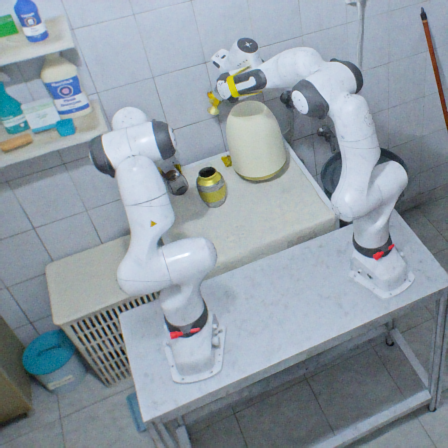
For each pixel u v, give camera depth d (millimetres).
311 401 2472
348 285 1873
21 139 1870
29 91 1975
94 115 2013
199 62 2198
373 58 2569
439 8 2575
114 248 2437
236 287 1888
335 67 1613
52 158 2153
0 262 2308
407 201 3259
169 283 1502
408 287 1850
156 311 1832
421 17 2533
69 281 2315
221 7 2111
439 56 2742
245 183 2264
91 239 2444
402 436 2341
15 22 1830
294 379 2552
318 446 2190
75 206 2316
